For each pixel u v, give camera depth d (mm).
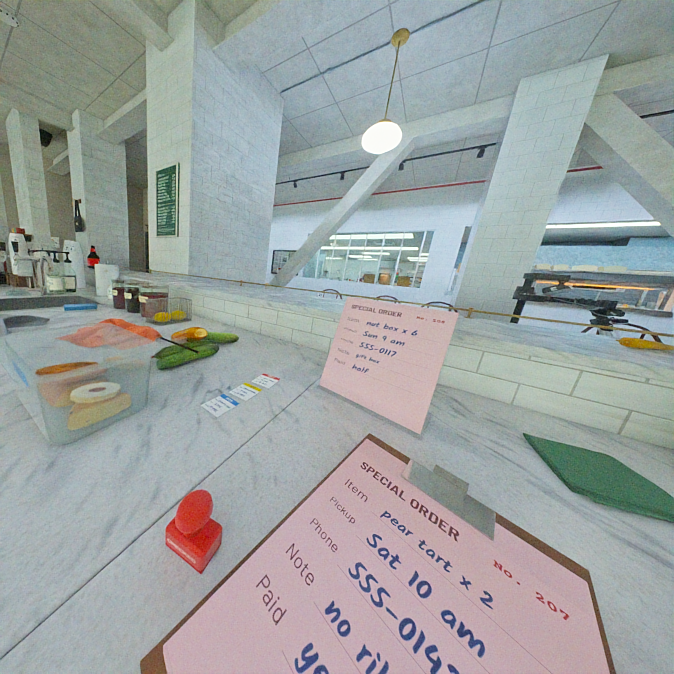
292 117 2471
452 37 1545
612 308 1167
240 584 171
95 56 1903
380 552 198
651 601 186
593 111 1683
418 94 2039
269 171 2281
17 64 2045
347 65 1810
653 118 2107
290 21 1327
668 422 378
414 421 365
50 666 136
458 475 294
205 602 165
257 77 1909
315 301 889
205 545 183
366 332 448
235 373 528
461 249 6720
